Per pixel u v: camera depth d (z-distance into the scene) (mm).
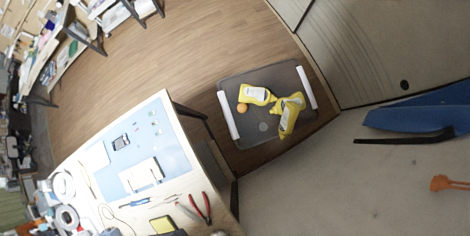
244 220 489
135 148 402
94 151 392
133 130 410
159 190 387
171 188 390
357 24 626
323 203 362
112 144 391
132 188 367
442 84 233
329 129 963
